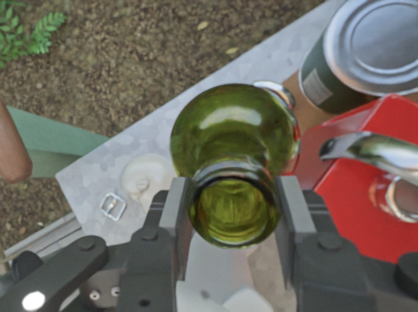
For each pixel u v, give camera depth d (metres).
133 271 0.090
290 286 0.103
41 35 1.693
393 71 0.338
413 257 0.078
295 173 0.359
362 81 0.346
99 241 0.105
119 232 0.570
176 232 0.108
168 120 0.543
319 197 0.114
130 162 0.518
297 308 0.094
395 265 0.084
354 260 0.081
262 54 0.498
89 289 0.103
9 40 1.805
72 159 0.701
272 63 0.493
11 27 1.757
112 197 0.575
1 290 0.484
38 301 0.086
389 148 0.211
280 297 0.489
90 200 0.588
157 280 0.079
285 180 0.120
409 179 0.201
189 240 0.129
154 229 0.103
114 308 0.109
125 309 0.073
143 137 0.557
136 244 0.100
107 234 0.577
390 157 0.209
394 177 0.238
